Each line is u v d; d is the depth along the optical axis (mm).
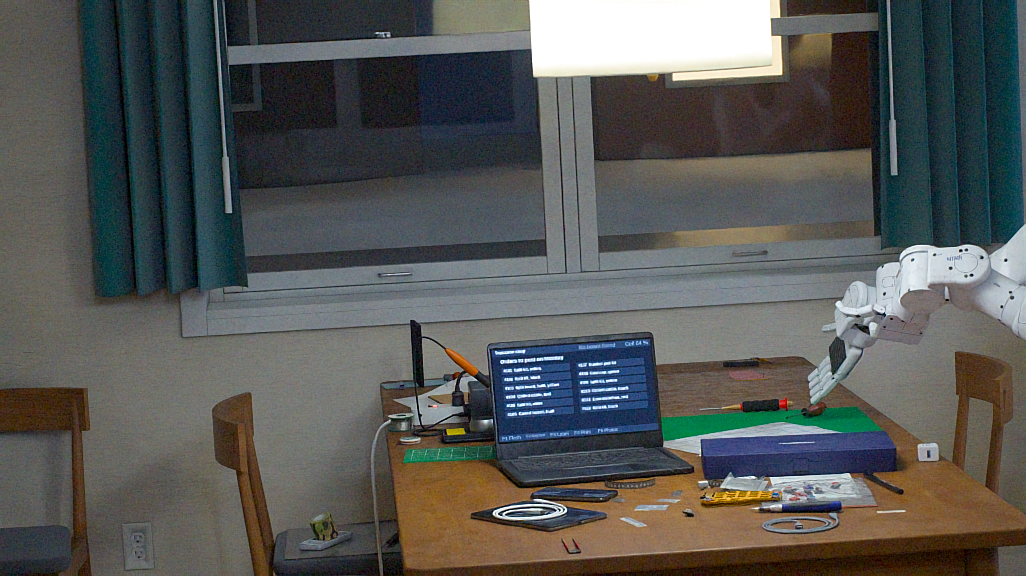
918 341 4425
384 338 5943
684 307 5989
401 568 5228
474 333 5958
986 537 3852
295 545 5399
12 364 5884
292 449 5955
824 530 3908
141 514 5945
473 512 4198
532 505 4177
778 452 4375
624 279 6104
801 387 5359
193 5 5705
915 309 4301
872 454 4362
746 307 6001
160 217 5859
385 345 5945
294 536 5494
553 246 6119
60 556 5431
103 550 5948
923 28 5915
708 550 3823
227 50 6010
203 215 5748
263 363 5928
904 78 5880
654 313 5985
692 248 6145
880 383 6045
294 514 5973
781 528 3945
